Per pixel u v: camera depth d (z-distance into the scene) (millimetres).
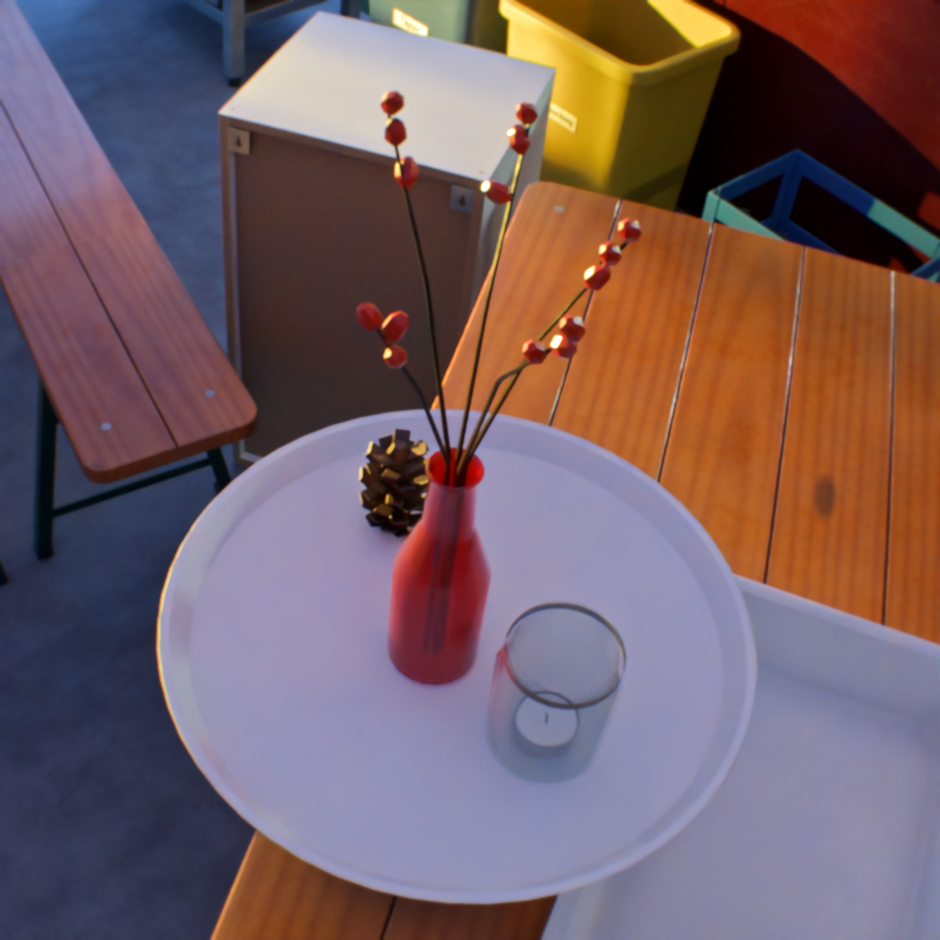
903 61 2301
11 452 2209
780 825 995
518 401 1312
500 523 877
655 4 2560
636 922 926
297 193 1806
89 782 1784
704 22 2490
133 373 1711
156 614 2005
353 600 819
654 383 1352
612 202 1579
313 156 1752
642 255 1508
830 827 997
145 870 1700
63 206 1957
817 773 1032
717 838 983
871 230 2552
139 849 1721
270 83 1796
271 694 764
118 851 1714
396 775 734
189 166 2864
